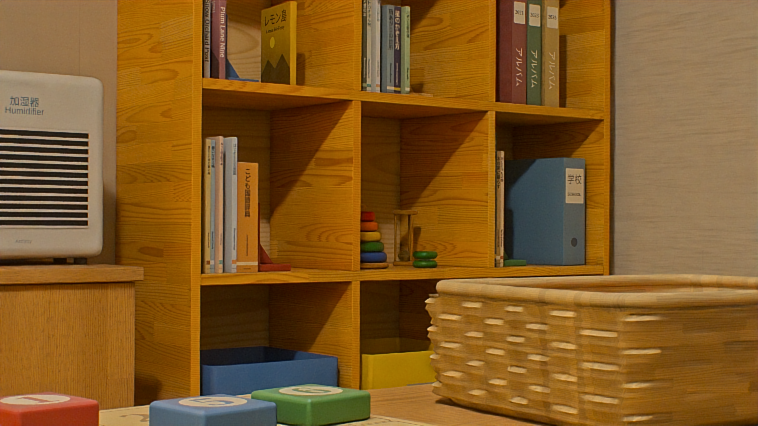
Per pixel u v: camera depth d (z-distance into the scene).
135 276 2.116
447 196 2.838
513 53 2.799
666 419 0.687
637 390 0.677
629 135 3.043
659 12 2.972
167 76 2.375
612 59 3.089
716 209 2.835
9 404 0.603
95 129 2.209
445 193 2.844
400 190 2.976
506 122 3.046
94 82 2.210
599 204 2.957
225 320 2.695
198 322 2.303
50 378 2.040
